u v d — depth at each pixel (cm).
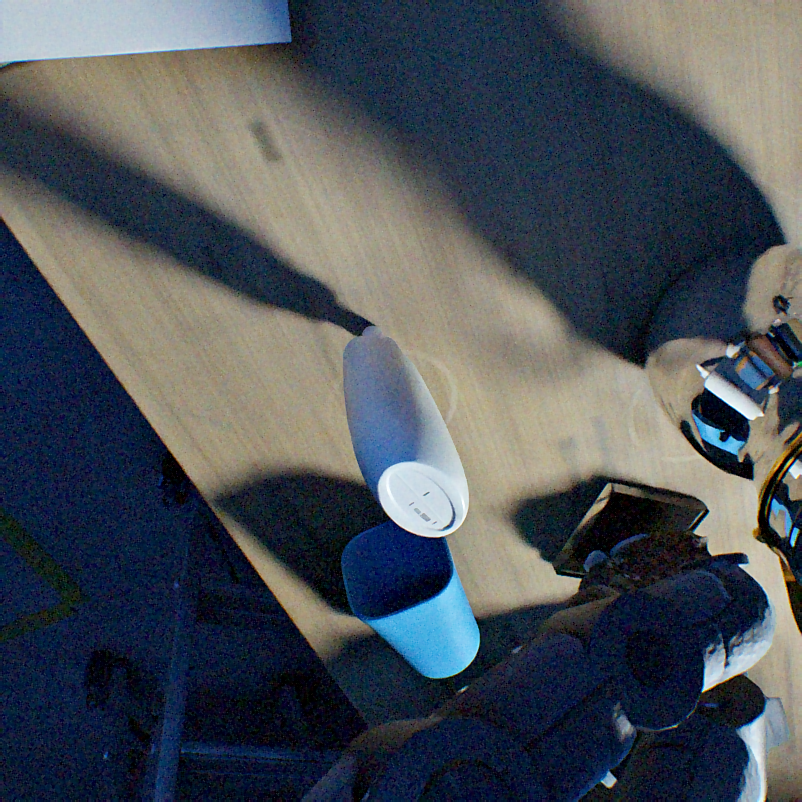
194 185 36.3
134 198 36.1
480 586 55.8
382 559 52.0
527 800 9.9
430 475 31.6
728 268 40.1
